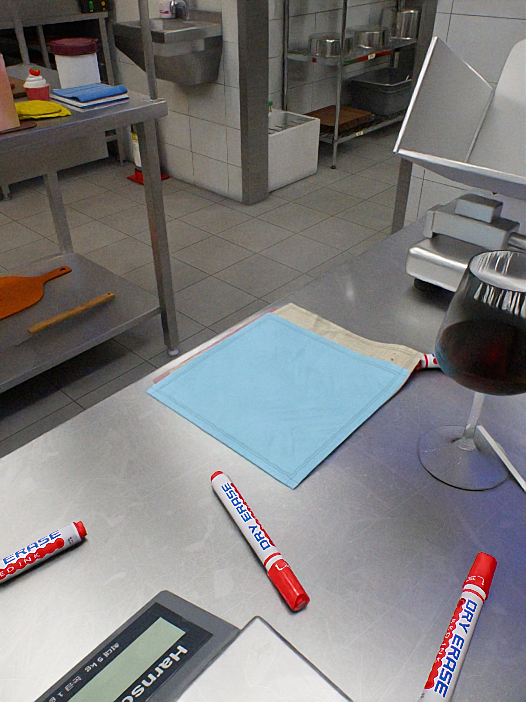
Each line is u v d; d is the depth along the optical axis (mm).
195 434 585
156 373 665
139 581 456
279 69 3710
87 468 550
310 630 424
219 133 3232
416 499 518
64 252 2403
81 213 3234
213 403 617
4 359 1823
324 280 835
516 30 2031
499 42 2082
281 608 437
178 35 2741
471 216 746
